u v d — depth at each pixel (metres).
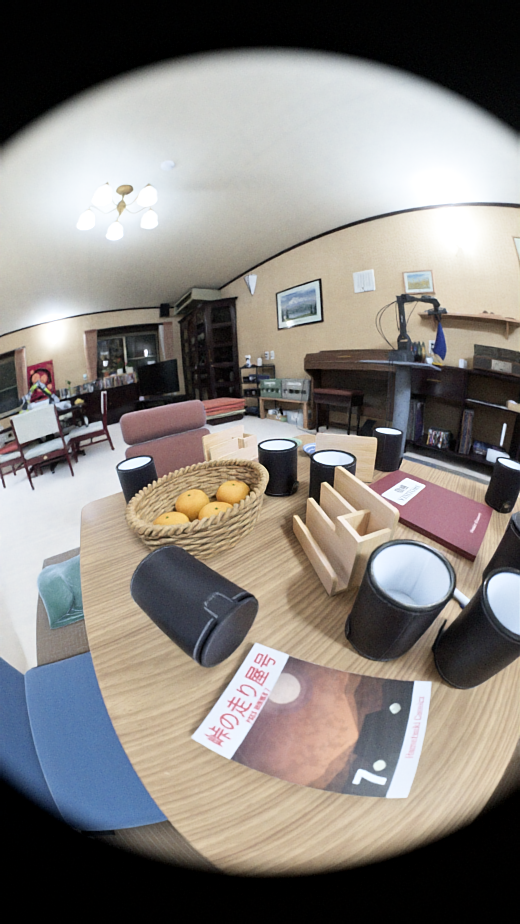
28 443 1.561
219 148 0.531
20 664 0.233
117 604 0.219
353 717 0.100
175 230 1.527
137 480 0.386
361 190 0.940
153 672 0.147
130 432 0.906
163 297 3.526
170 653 0.172
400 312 1.068
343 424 2.463
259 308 2.997
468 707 0.071
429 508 0.360
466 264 0.953
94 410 3.553
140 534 0.271
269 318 2.917
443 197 0.661
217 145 0.498
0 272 0.713
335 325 2.210
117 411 3.889
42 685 0.185
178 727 0.099
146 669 0.149
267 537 0.352
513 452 1.042
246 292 3.087
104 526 0.371
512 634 0.066
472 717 0.059
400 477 0.484
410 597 0.188
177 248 1.917
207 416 2.792
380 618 0.137
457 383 1.191
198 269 2.637
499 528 0.279
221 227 1.633
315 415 2.488
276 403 3.344
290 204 1.280
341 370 2.169
